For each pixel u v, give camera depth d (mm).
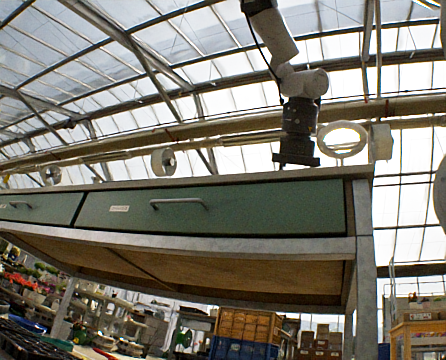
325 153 1036
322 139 981
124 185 777
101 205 775
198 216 624
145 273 1065
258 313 2199
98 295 3682
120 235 692
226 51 3920
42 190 954
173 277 1044
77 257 1195
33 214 897
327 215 510
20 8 2523
